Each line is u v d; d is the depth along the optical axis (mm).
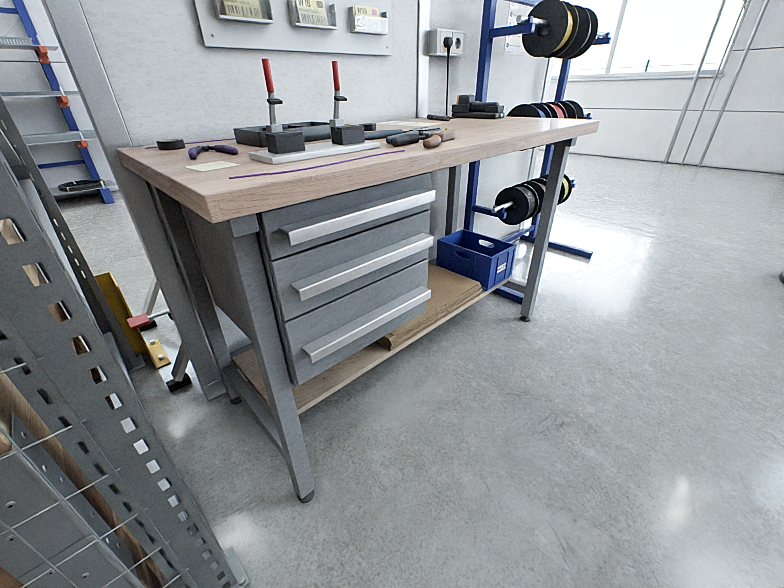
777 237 2521
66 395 444
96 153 3925
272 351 701
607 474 1023
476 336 1599
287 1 1010
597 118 5336
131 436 520
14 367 363
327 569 835
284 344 714
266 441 1144
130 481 544
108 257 2468
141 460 544
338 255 699
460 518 927
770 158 4204
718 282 1979
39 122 3548
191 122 970
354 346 834
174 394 1331
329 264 692
